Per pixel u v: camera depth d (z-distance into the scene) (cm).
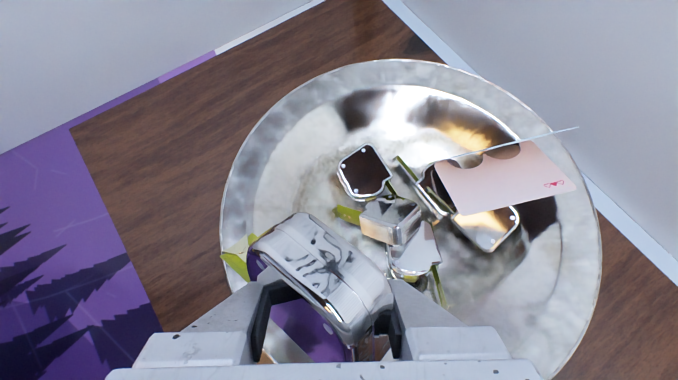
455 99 38.7
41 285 37.7
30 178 42.5
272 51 49.6
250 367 7.5
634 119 34.1
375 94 39.3
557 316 29.8
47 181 42.3
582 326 29.1
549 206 34.1
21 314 36.7
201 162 43.0
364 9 52.6
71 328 36.1
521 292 31.9
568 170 34.6
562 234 32.7
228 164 42.8
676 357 34.8
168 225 39.9
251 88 47.2
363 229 34.0
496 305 32.0
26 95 39.9
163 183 41.9
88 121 45.2
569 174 34.5
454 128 39.1
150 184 41.9
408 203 34.0
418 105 39.5
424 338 9.3
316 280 10.1
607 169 39.6
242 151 35.3
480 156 38.2
